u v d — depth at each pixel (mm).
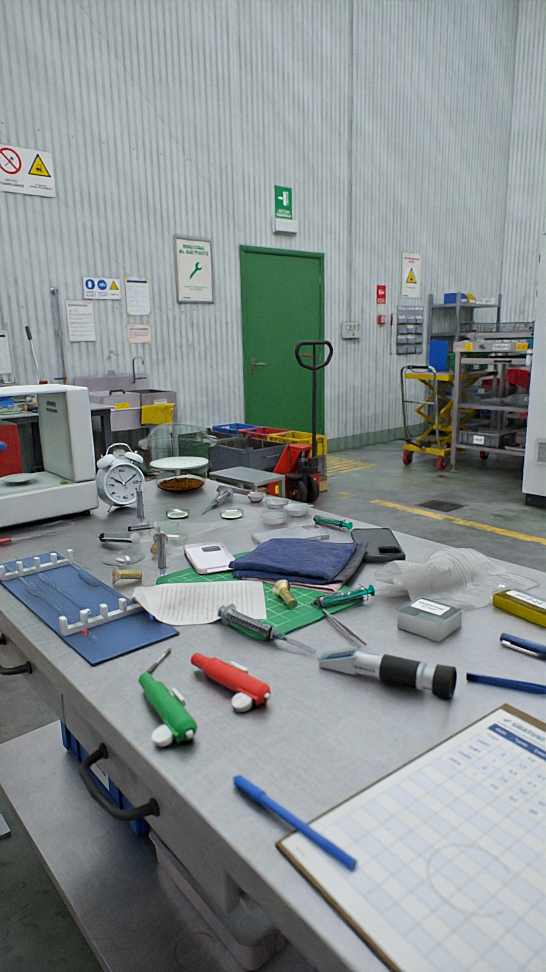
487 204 7994
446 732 628
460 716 654
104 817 1347
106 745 765
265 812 527
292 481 4682
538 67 7654
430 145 7089
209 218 5372
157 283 5162
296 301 6169
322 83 5935
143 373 5208
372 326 6960
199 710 675
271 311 5986
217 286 5547
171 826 653
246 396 5939
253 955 999
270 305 5966
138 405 4697
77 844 1276
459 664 757
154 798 676
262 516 1372
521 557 3508
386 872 460
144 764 604
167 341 5305
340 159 6242
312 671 749
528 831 495
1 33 4119
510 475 5555
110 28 4575
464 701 681
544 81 7621
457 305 7231
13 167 4298
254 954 999
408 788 545
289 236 5983
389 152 6678
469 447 5559
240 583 1014
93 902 1143
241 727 643
